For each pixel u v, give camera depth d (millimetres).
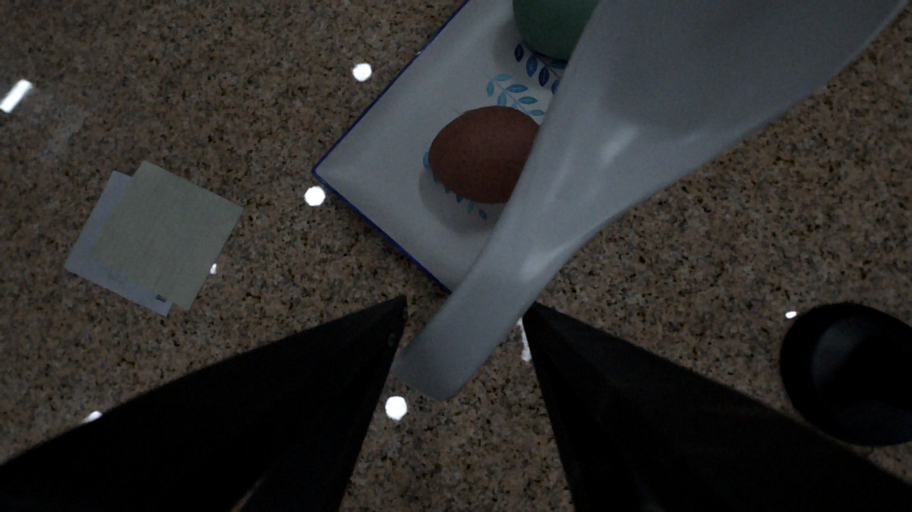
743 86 64
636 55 69
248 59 251
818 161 208
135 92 254
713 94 67
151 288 228
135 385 220
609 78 72
